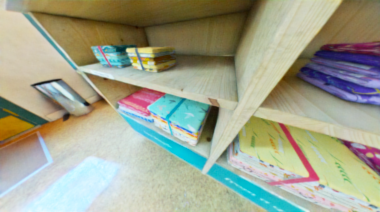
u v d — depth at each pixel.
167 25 0.495
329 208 0.191
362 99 0.100
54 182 0.529
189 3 0.244
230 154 0.259
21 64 0.750
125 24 0.464
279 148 0.193
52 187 0.510
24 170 0.585
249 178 0.249
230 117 0.140
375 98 0.097
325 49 0.141
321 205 0.195
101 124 0.904
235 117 0.131
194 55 0.515
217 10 0.310
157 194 0.471
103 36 0.403
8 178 0.552
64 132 0.837
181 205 0.437
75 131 0.842
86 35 0.355
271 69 0.078
